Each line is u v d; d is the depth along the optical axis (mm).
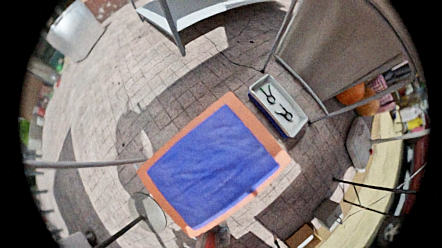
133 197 552
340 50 325
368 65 225
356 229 414
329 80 502
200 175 352
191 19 604
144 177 349
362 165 507
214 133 380
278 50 679
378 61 165
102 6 878
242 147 371
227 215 327
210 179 350
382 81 454
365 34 155
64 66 1029
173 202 329
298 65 633
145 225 502
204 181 348
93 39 873
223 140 377
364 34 160
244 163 361
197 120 396
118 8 1288
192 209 321
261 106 651
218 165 360
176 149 367
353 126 629
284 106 650
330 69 450
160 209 548
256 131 389
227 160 363
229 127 384
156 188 342
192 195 337
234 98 414
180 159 360
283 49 636
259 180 329
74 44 550
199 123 394
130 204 536
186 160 361
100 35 980
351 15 152
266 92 668
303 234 442
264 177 331
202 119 397
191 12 632
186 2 691
